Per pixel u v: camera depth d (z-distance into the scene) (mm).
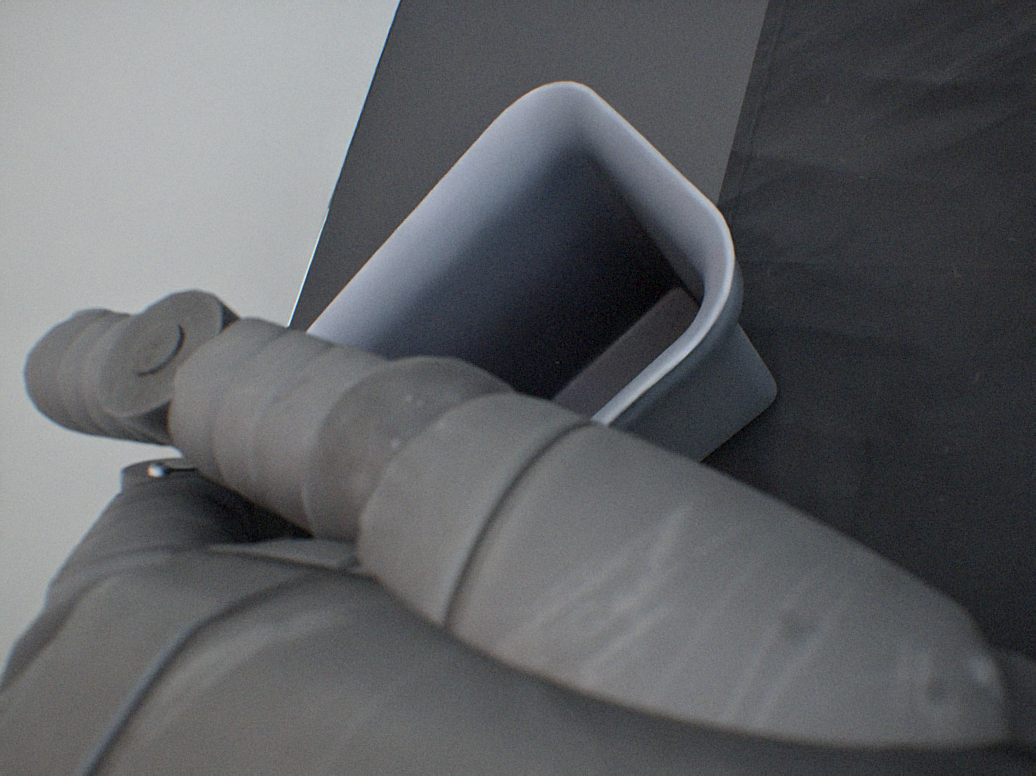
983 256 277
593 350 360
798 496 295
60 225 414
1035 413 255
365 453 54
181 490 79
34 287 410
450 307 295
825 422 296
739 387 266
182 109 456
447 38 523
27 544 433
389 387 56
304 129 527
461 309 298
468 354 320
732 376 253
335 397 60
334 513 54
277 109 507
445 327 302
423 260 277
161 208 457
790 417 305
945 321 279
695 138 372
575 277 312
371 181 533
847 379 295
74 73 405
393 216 506
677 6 402
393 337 295
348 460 54
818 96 336
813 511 290
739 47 370
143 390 71
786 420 306
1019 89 285
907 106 310
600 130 232
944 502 264
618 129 222
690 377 204
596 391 362
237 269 506
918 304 286
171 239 466
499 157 260
